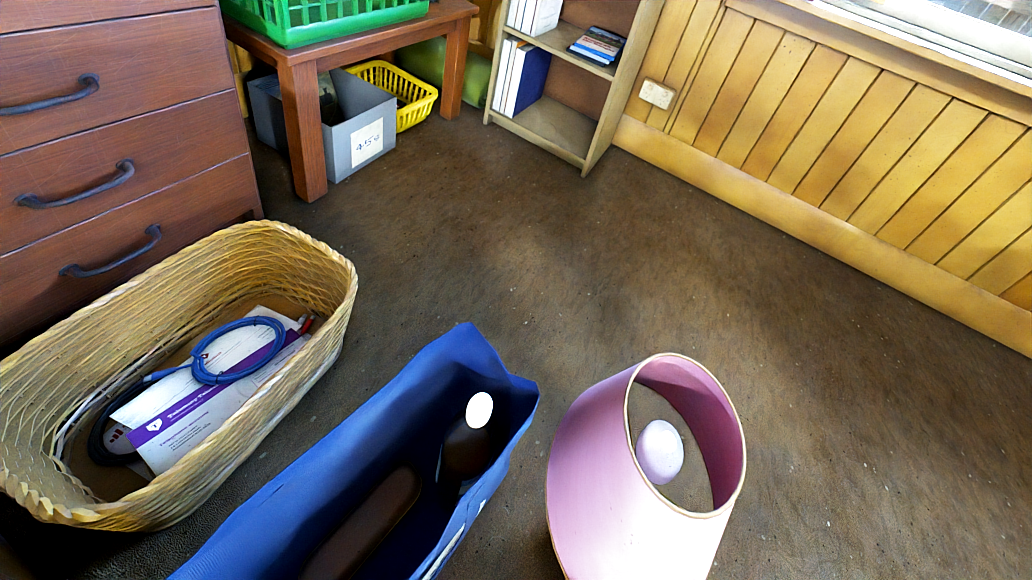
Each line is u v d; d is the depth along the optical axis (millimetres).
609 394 496
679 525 389
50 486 448
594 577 432
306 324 755
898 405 987
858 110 1196
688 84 1381
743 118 1348
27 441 497
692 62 1345
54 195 559
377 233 973
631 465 410
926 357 1138
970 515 825
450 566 572
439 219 1058
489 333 853
